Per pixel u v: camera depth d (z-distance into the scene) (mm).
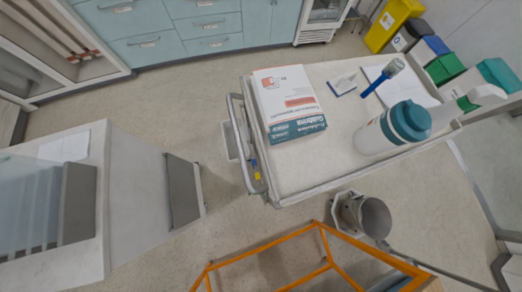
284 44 1803
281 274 1051
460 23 1255
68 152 348
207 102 1451
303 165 407
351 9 1919
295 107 392
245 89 437
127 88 1408
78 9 822
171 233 584
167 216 589
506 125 1917
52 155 339
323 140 439
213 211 1142
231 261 938
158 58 1383
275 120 378
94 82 1267
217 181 1219
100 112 1294
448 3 1292
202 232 1085
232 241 1089
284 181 388
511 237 1187
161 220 545
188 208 738
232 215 1148
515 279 1012
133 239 396
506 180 1570
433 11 1431
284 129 378
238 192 1209
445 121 300
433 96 559
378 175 1394
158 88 1445
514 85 906
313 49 1872
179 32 1238
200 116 1393
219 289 978
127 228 387
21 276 248
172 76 1509
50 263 266
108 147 381
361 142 412
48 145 346
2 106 974
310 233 1165
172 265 991
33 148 338
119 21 993
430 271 1148
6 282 241
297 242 1134
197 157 1265
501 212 1412
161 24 1129
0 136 938
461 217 1342
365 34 2132
